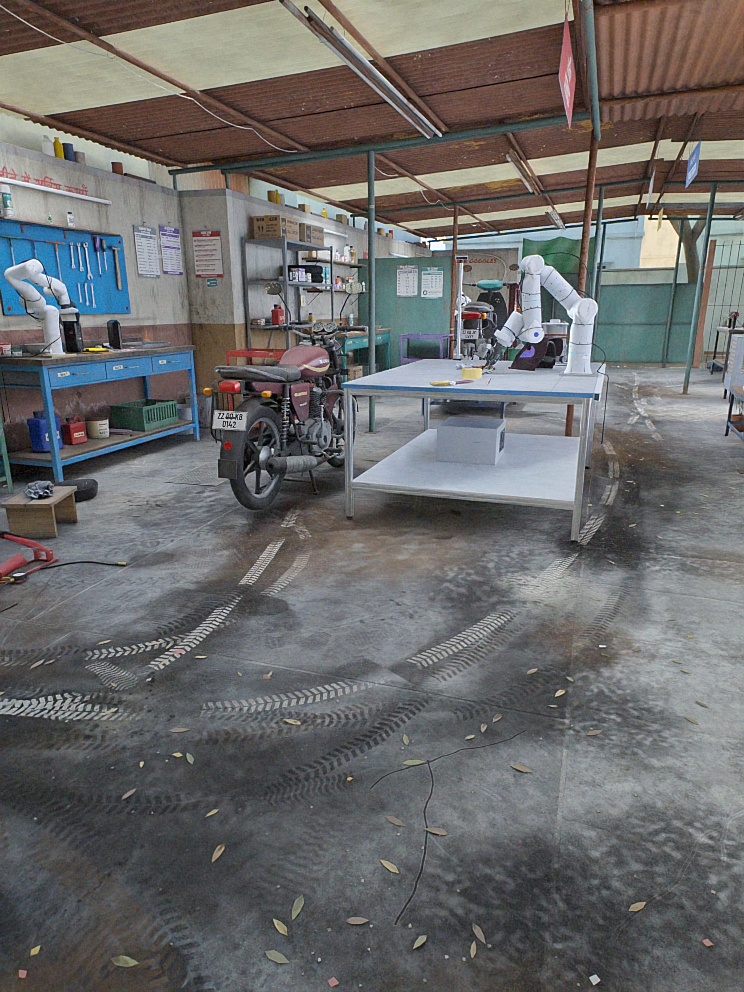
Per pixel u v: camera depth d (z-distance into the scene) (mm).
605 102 4509
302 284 6761
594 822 1595
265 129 5161
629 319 12501
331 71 4181
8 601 2759
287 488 4436
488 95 4753
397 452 4444
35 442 4646
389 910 1367
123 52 3680
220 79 4198
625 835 1558
